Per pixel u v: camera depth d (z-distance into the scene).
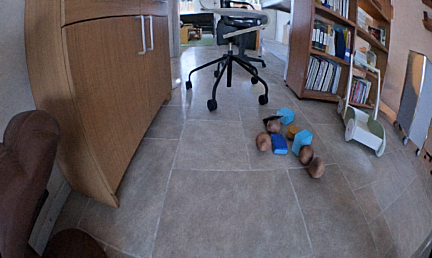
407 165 0.419
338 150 0.662
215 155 0.661
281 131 0.803
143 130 0.631
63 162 0.350
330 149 0.673
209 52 2.718
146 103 0.655
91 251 0.253
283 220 0.419
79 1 0.187
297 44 1.107
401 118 0.715
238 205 0.475
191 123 0.852
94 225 0.351
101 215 0.388
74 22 0.194
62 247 0.208
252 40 3.032
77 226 0.322
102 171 0.344
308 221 0.400
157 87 0.782
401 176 0.385
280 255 0.332
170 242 0.369
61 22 0.159
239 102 1.067
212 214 0.450
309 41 0.919
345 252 0.273
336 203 0.427
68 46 0.193
